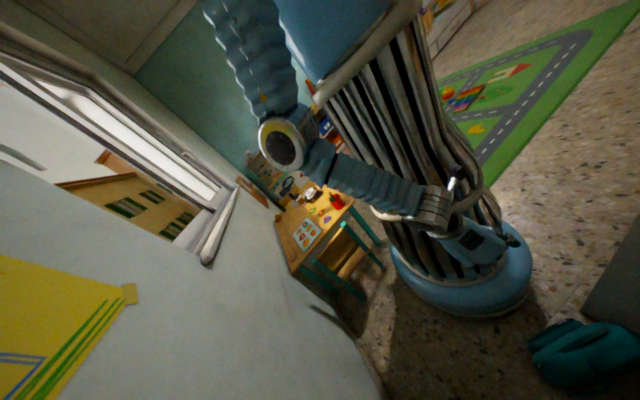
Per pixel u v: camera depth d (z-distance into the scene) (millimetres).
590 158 683
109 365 210
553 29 1203
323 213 1015
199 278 420
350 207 924
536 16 1408
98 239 312
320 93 310
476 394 543
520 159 857
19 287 203
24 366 168
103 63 1344
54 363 182
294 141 231
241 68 197
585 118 772
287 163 263
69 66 919
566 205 652
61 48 908
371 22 216
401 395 656
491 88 1274
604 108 746
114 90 1086
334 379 512
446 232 275
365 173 263
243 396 294
